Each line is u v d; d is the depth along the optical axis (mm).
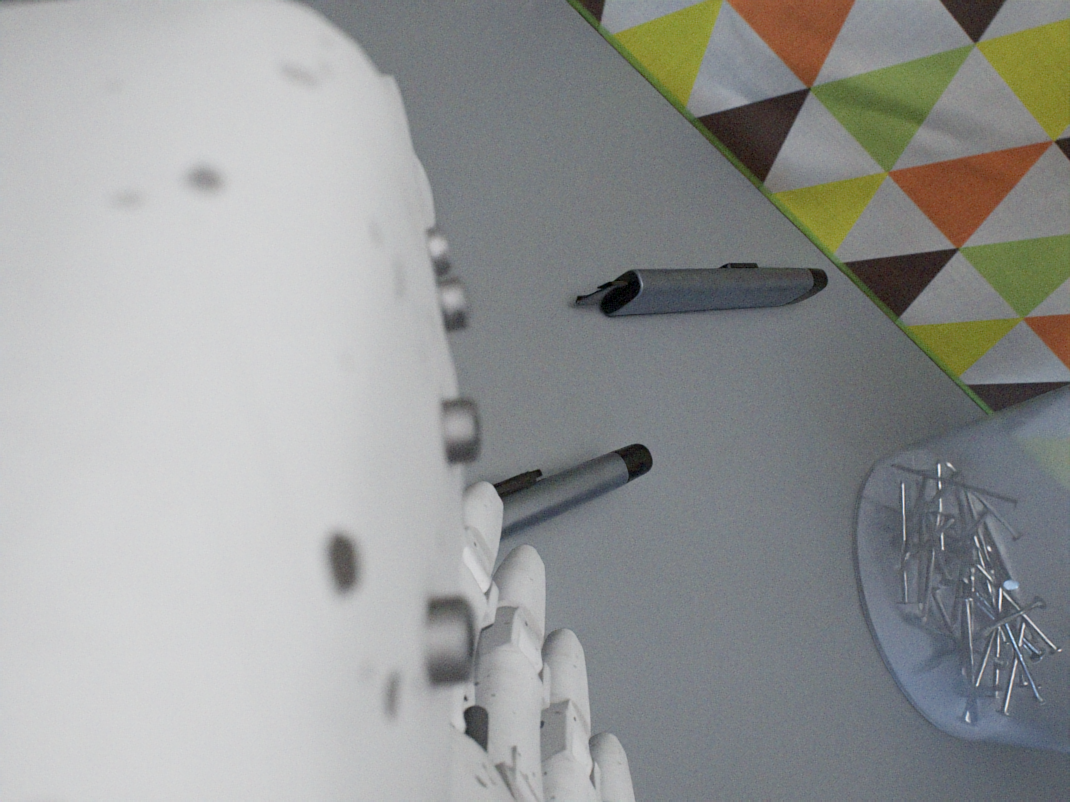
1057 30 320
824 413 402
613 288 310
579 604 278
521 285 311
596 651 275
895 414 442
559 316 318
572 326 320
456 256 297
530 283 314
